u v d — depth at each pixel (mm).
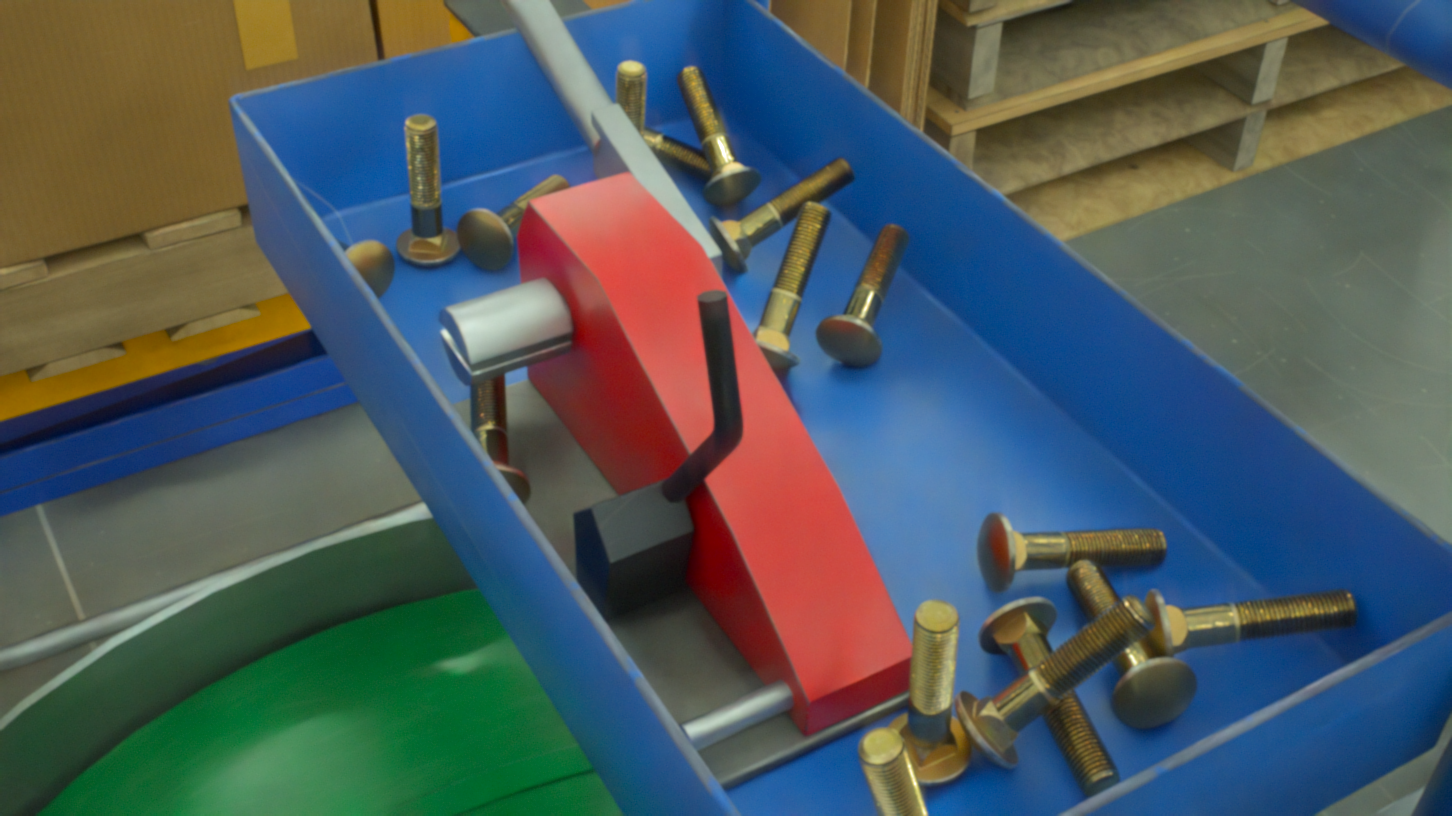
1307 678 459
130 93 1462
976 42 1873
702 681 447
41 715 570
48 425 1733
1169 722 446
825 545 440
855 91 594
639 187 497
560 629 418
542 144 653
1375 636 450
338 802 553
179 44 1459
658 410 451
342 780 559
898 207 593
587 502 499
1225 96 2183
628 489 492
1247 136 2238
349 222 620
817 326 551
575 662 415
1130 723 439
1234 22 2100
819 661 428
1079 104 2158
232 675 597
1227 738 371
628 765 403
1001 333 561
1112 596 463
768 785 427
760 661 443
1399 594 437
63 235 1505
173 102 1487
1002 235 542
